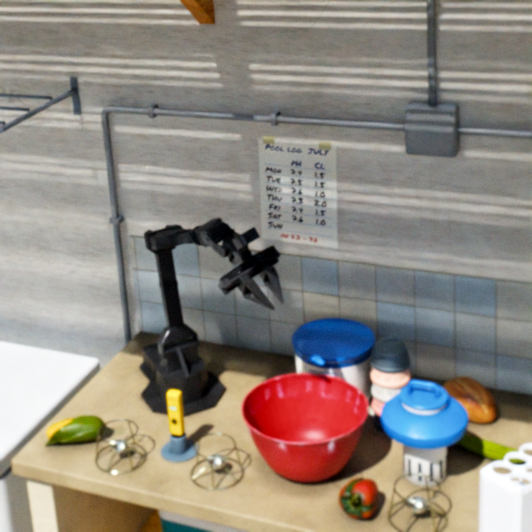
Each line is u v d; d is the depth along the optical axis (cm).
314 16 258.9
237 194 282.9
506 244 254.7
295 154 271.7
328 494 231.9
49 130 303.5
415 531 218.3
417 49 250.2
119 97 290.0
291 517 225.6
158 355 284.4
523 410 256.3
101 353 319.3
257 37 267.1
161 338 269.8
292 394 252.0
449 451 243.1
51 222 313.0
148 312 306.0
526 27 238.0
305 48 262.4
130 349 299.7
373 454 244.3
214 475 241.5
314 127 267.5
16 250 322.0
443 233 260.8
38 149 307.2
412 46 250.5
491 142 249.0
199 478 240.9
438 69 249.4
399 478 223.4
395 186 262.7
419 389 232.5
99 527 276.0
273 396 250.6
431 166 257.1
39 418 279.5
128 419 266.0
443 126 247.2
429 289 265.8
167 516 260.7
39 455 254.3
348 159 266.0
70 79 294.8
